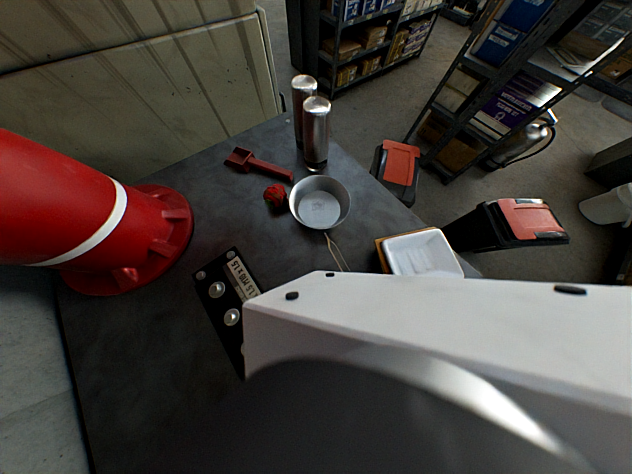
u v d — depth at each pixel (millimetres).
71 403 202
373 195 342
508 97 949
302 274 274
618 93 2160
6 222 136
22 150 147
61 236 169
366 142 1648
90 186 185
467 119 1107
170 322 239
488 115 1054
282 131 400
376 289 70
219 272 256
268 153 371
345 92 1949
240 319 233
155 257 262
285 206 321
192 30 332
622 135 1899
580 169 1653
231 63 407
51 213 157
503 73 885
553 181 1574
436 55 2401
